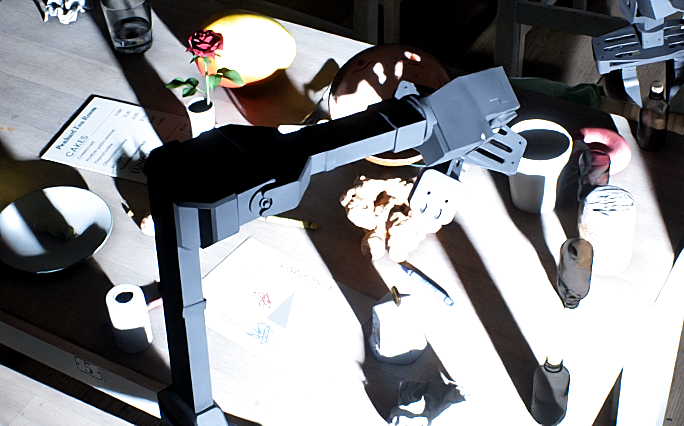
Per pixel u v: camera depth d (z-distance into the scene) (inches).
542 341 58.24
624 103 90.11
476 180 66.96
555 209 64.92
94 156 70.17
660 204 64.74
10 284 63.01
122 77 75.83
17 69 77.22
